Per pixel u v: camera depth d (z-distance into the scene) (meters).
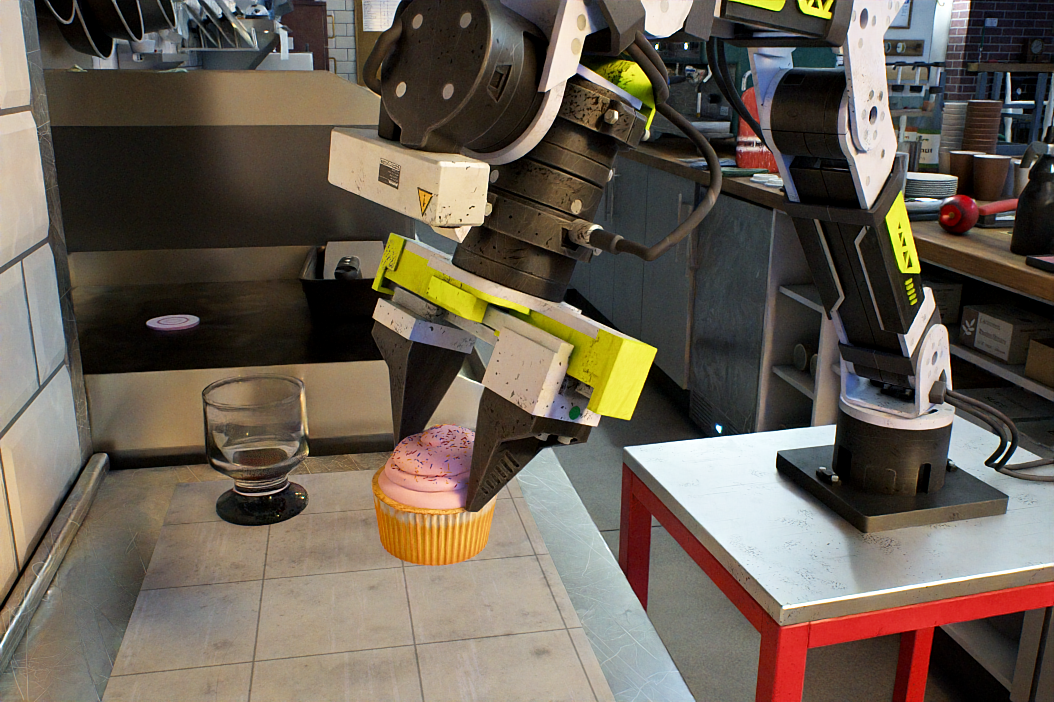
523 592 0.672
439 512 0.443
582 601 0.664
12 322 0.673
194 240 1.422
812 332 2.805
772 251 2.708
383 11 8.257
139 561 0.711
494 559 0.716
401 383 0.483
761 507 0.823
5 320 0.659
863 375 0.814
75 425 0.819
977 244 1.869
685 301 3.350
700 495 0.845
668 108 0.459
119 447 0.881
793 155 0.662
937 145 2.827
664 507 0.863
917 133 2.853
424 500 0.444
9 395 0.660
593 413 0.422
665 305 3.556
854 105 0.589
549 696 0.563
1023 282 1.652
